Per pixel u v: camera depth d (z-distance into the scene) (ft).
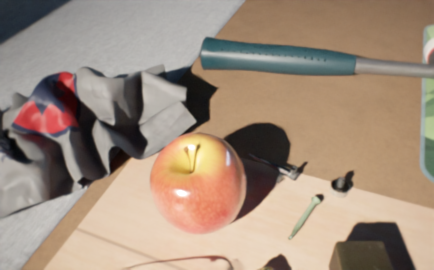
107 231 0.991
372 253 0.808
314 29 1.749
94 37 1.774
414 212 0.995
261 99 1.379
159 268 0.909
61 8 2.027
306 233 0.962
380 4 1.911
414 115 1.280
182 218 0.851
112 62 1.604
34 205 1.063
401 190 1.052
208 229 0.879
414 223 0.970
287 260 0.910
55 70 1.577
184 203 0.826
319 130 1.245
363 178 1.089
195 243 0.954
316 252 0.922
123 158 1.188
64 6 2.045
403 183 1.069
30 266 0.929
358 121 1.270
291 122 1.280
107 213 1.033
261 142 1.215
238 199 0.883
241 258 0.919
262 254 0.924
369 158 1.145
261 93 1.406
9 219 1.031
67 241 0.974
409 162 1.126
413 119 1.266
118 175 1.133
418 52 1.568
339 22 1.789
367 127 1.246
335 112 1.309
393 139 1.200
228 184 0.848
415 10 1.847
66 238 0.983
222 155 0.869
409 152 1.156
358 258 0.800
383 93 1.376
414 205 1.011
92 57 1.641
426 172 1.088
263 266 0.901
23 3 1.993
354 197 1.038
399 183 1.070
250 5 1.965
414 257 0.902
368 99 1.354
